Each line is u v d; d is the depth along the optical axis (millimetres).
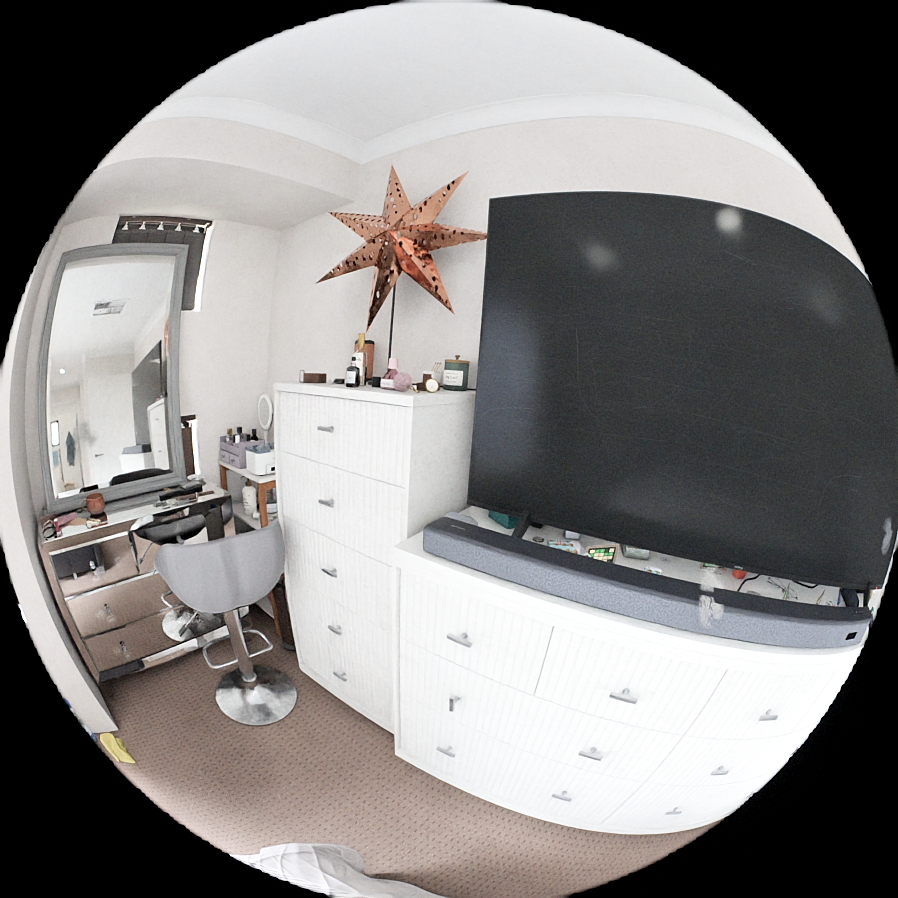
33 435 829
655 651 594
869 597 390
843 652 309
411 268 1150
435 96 951
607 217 720
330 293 1628
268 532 1114
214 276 1555
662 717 600
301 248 1709
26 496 689
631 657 636
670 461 749
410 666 972
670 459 748
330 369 1688
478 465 1011
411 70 766
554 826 793
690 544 741
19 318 339
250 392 1917
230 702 1212
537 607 720
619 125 835
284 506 1305
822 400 516
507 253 870
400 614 952
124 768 447
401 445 963
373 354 1428
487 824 835
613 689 661
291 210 1515
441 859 659
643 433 774
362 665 1227
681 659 565
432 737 992
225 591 996
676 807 549
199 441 1701
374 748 1176
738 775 446
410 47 612
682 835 472
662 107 687
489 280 909
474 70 760
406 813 875
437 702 943
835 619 373
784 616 459
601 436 827
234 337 1757
